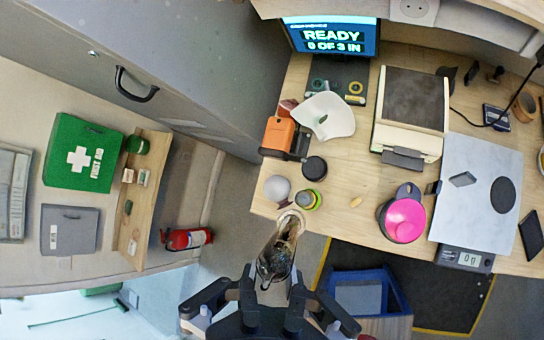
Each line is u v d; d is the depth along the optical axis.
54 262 0.674
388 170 0.541
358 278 1.140
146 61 0.305
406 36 0.542
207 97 0.466
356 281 1.126
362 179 0.567
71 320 1.336
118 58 0.269
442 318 0.939
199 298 0.138
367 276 1.121
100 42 0.222
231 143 0.924
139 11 0.256
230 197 1.766
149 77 0.341
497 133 0.400
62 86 0.626
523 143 0.348
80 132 0.677
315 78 0.653
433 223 0.429
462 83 0.465
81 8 0.173
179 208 1.486
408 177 0.514
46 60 0.281
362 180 0.567
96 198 0.895
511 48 0.177
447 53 0.492
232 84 0.535
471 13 0.180
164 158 0.970
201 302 0.134
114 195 0.995
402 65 0.558
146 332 1.766
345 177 0.588
